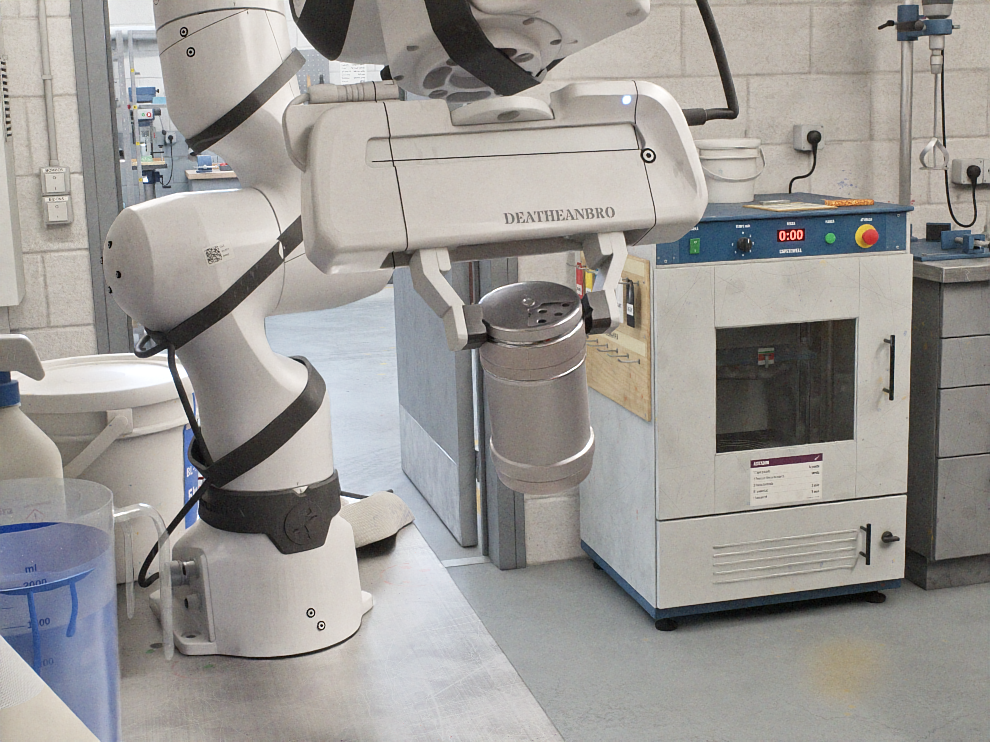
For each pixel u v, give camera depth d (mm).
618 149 696
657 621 3637
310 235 649
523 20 673
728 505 3535
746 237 3441
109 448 1338
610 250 684
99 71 3592
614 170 689
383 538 1460
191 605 1214
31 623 919
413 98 4516
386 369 7265
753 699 3181
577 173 682
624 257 686
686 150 699
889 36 4134
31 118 3582
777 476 3554
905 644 3464
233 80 1132
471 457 4277
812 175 4151
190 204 1118
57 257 3659
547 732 1024
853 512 3629
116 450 1341
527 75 708
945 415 3687
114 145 3765
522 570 4108
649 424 3495
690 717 3100
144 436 1354
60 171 3579
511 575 4068
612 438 3785
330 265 652
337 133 651
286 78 1154
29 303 3662
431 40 674
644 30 3945
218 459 1176
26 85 3565
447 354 4309
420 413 4813
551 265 3999
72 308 3691
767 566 3591
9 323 3659
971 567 3851
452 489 4386
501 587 3970
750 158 3782
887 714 3078
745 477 3533
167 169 10719
